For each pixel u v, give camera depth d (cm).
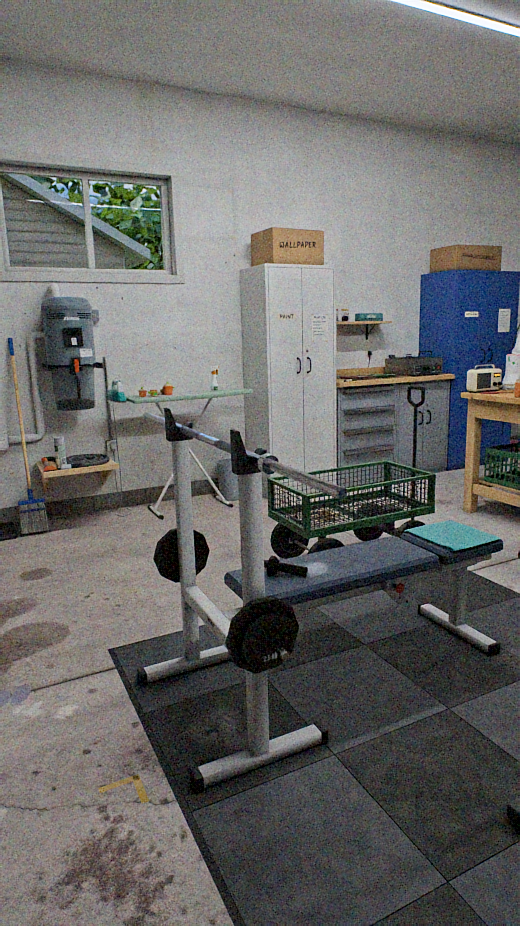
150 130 416.8
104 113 401.4
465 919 130.2
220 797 166.4
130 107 408.2
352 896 136.2
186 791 168.9
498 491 393.0
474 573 313.9
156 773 177.0
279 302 435.8
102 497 447.6
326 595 200.9
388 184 513.2
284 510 335.5
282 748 179.4
